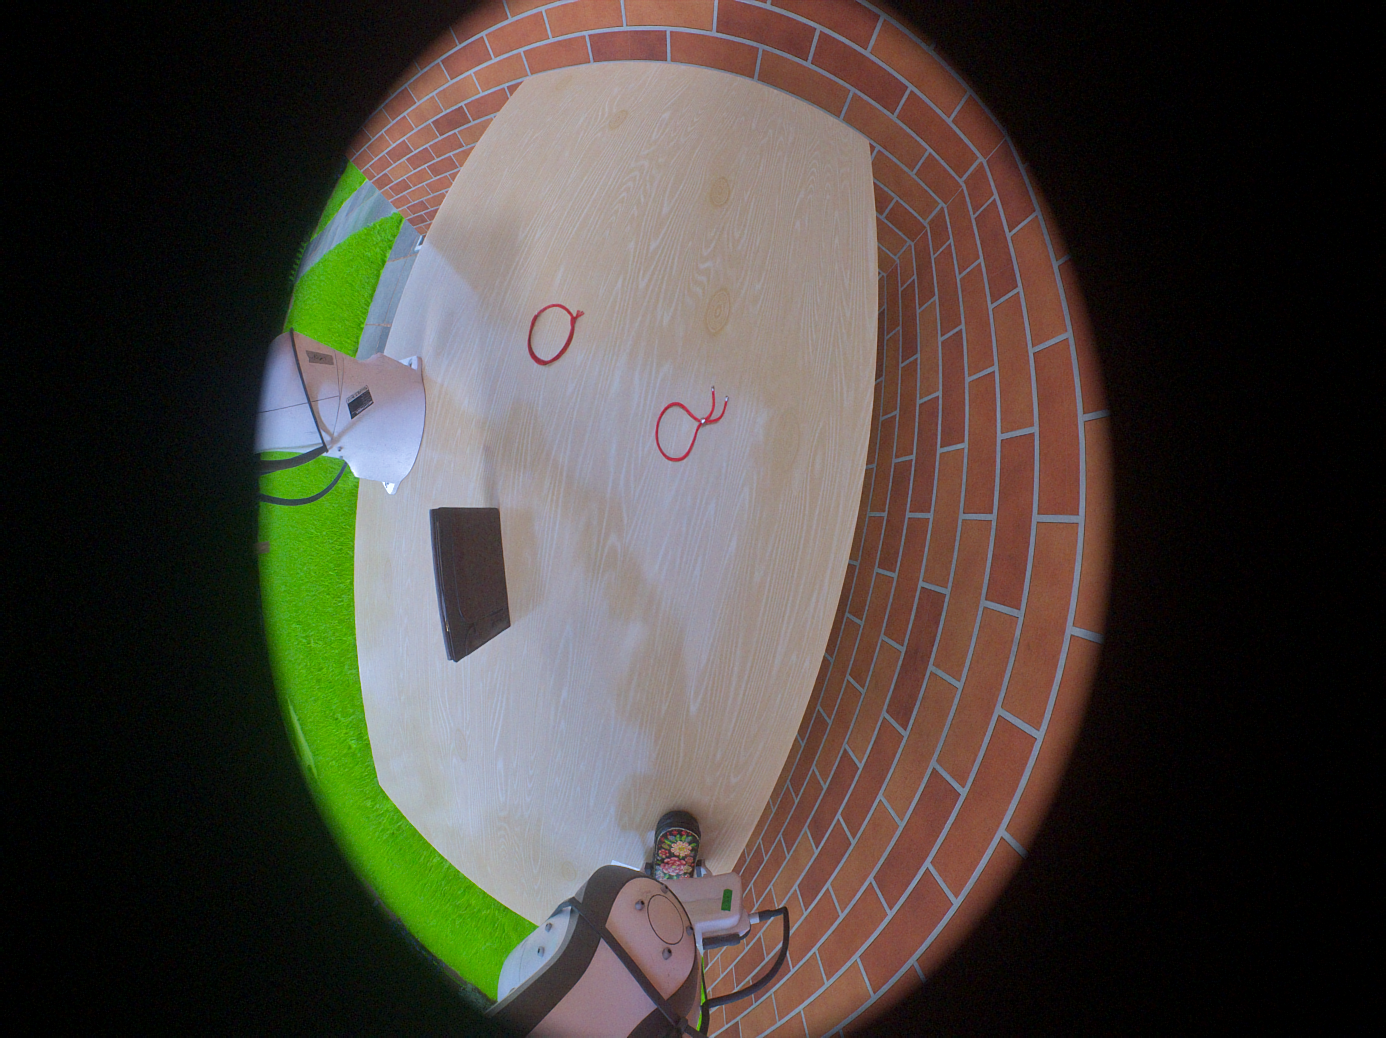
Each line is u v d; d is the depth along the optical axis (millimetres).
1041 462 160
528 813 279
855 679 510
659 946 76
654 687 279
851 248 279
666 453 279
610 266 279
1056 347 120
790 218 279
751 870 576
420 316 279
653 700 279
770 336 279
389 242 954
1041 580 145
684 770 279
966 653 250
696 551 279
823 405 279
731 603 279
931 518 392
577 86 279
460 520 209
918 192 342
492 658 279
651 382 279
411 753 279
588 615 279
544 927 86
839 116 310
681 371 279
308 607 957
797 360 279
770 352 279
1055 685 94
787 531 279
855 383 279
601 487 279
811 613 279
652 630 279
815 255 279
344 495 971
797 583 279
